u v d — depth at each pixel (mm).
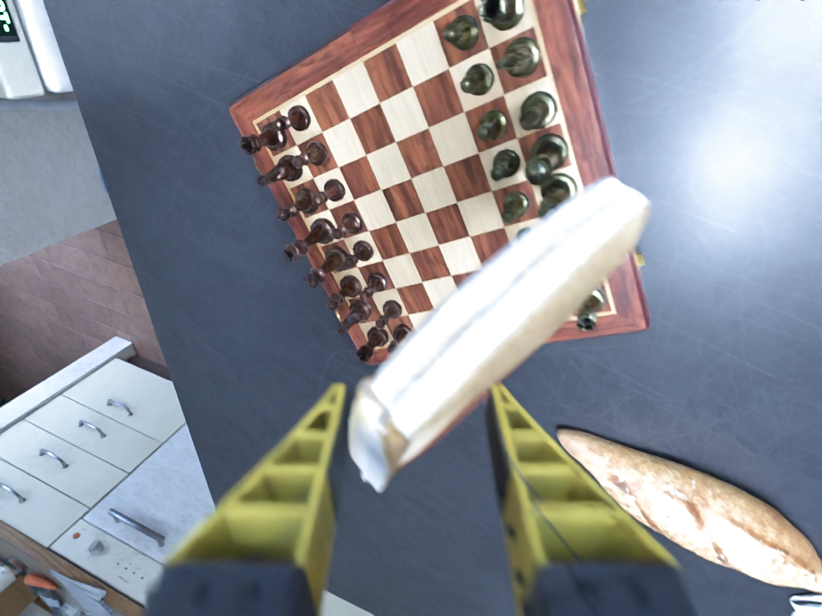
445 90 330
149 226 585
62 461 1729
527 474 118
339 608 1441
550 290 121
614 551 110
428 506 672
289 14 375
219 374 705
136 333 2245
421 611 868
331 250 441
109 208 1459
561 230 132
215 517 105
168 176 525
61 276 2238
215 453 856
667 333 392
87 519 1592
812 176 298
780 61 275
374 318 476
